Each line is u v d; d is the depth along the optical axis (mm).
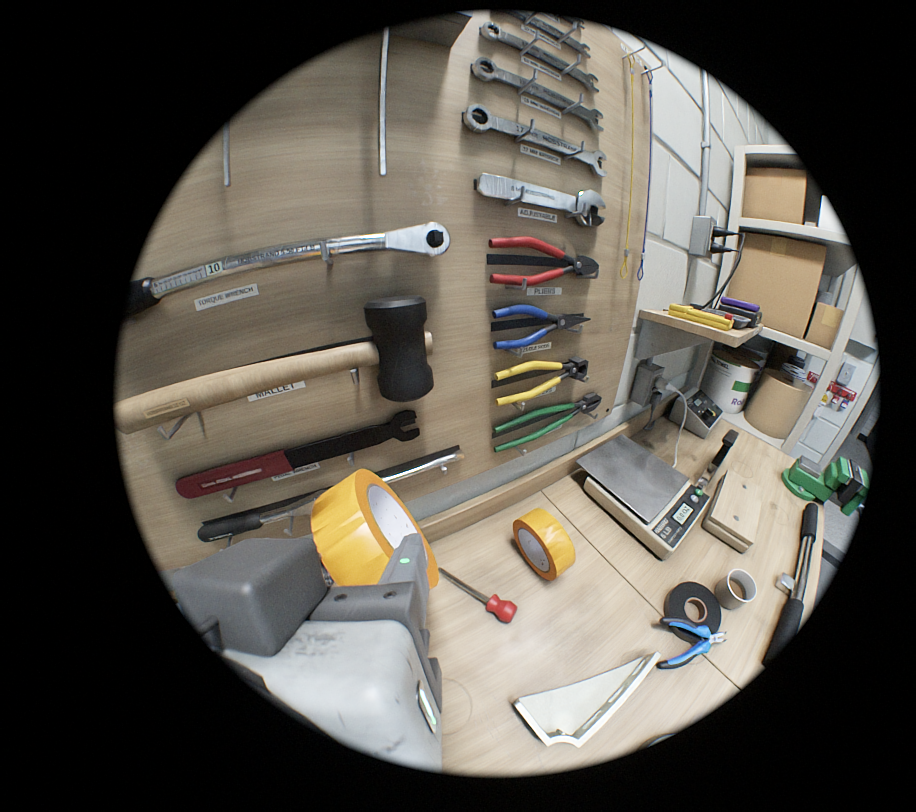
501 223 242
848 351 639
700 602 257
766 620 202
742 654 175
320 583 60
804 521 315
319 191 147
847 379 648
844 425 693
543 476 488
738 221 512
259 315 163
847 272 525
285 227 146
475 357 302
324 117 116
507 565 367
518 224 251
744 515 353
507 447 384
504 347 299
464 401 322
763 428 634
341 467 266
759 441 603
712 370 789
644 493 420
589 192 259
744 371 677
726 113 360
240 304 150
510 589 330
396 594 65
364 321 218
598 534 411
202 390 128
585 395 465
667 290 509
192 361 139
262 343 173
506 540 409
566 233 287
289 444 221
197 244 109
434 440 323
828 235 301
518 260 272
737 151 411
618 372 497
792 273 446
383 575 93
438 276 236
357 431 252
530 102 183
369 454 280
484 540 409
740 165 426
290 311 177
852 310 303
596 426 582
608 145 251
